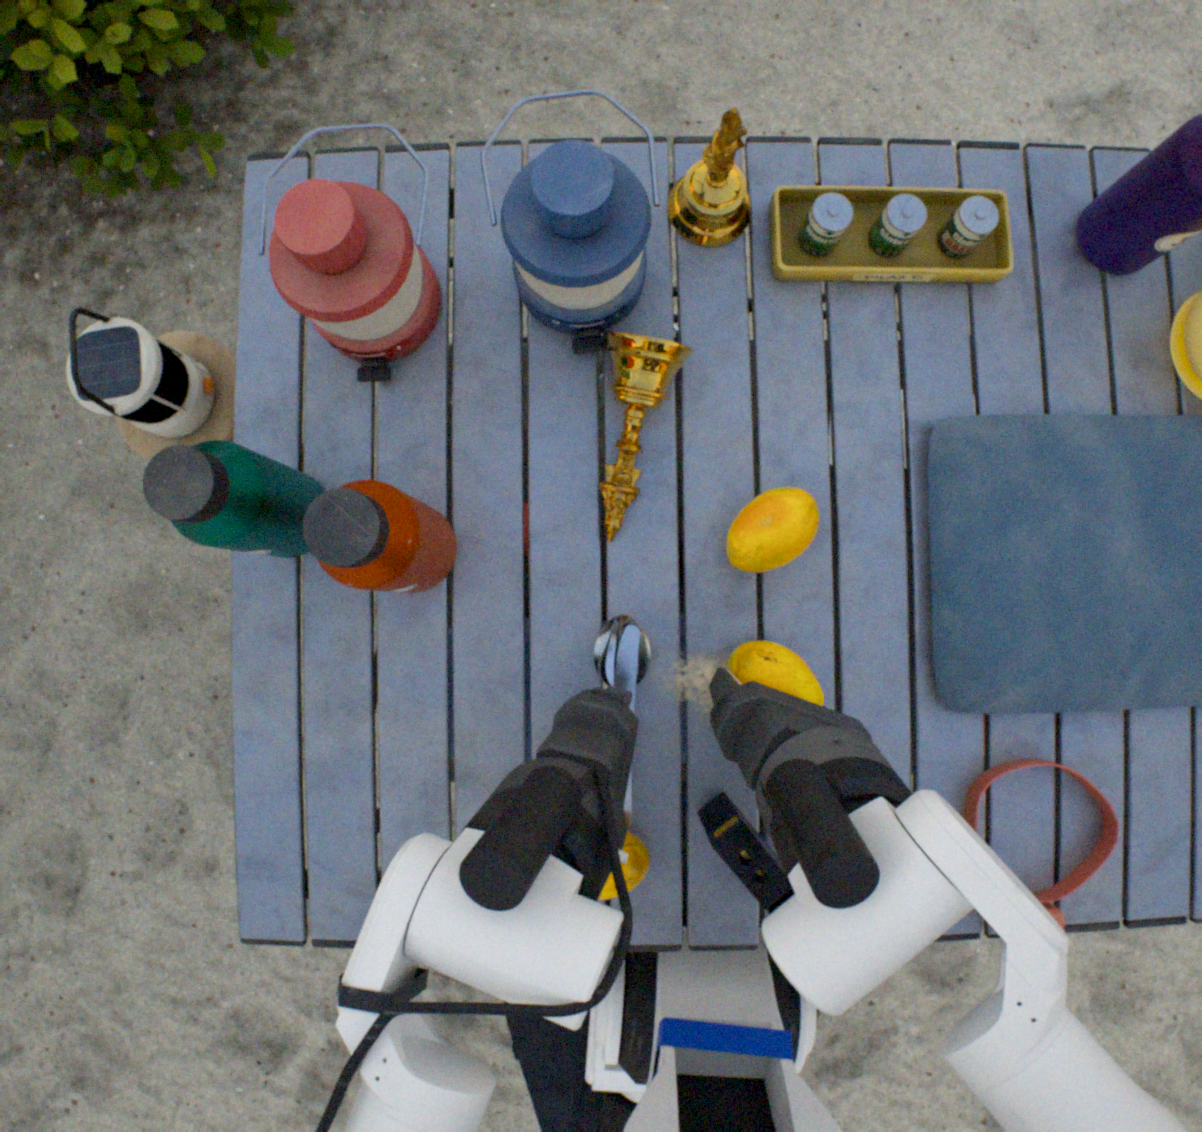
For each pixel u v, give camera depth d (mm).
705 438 764
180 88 1546
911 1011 1427
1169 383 757
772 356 767
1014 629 720
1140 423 736
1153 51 1508
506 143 784
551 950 438
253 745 758
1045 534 725
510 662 758
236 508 593
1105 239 724
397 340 732
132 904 1467
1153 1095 1407
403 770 755
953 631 726
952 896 441
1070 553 722
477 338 774
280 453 772
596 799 549
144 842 1473
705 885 743
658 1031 718
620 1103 1119
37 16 1110
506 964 439
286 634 763
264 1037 1450
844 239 766
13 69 1358
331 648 762
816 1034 1429
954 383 761
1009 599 721
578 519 763
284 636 763
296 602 765
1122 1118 391
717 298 770
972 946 1431
